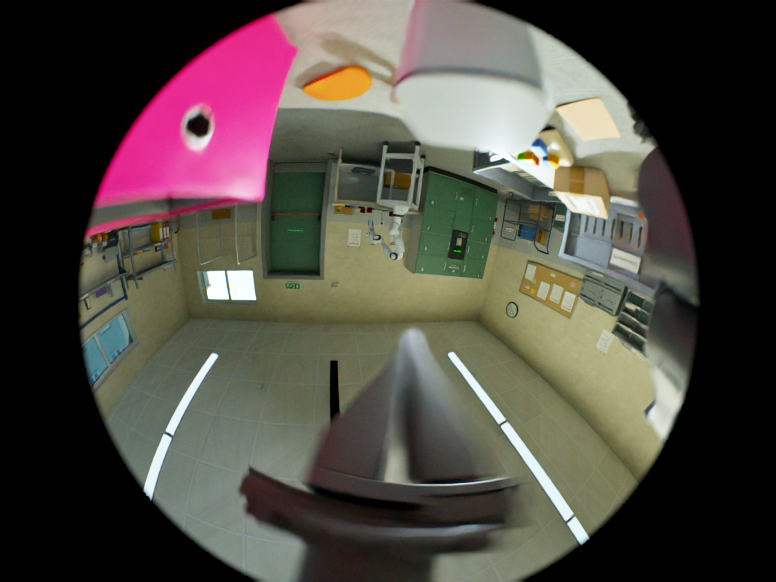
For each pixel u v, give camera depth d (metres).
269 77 0.098
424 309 4.103
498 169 0.897
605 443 1.050
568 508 0.534
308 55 0.119
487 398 2.175
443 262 3.203
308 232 3.127
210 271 2.764
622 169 0.156
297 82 0.187
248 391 1.832
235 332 2.830
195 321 2.769
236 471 0.919
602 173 0.228
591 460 0.944
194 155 0.074
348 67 0.164
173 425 0.901
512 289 3.517
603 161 0.188
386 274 3.587
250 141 0.134
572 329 2.155
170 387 1.314
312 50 0.109
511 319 3.526
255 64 0.066
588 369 1.766
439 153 1.965
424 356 3.090
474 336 3.858
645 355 0.788
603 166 0.204
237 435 1.265
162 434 0.749
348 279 3.454
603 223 0.418
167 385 1.308
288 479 1.054
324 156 2.399
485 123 0.093
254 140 0.139
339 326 3.650
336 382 2.248
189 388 1.421
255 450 1.203
